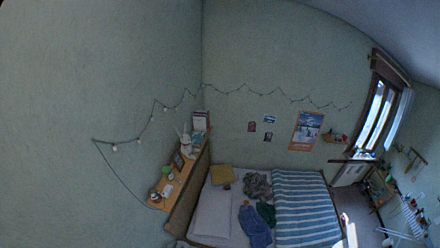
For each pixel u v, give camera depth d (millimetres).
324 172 1650
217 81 1248
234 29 924
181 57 763
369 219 861
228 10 813
